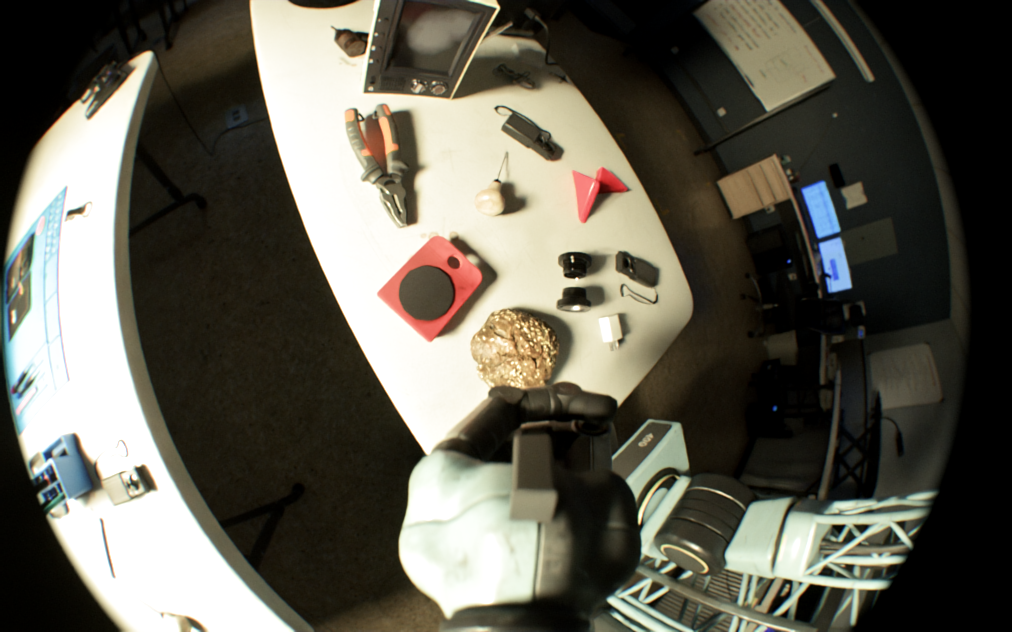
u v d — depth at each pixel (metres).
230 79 0.717
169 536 0.149
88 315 0.139
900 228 0.745
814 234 1.808
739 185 2.009
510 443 0.185
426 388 0.331
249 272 0.749
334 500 0.750
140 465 0.156
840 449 1.033
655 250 0.548
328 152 0.318
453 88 0.376
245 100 0.757
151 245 0.575
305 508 0.704
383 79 0.327
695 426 1.527
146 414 0.182
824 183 1.398
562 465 0.199
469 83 0.427
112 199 0.162
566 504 0.091
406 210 0.341
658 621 0.233
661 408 1.388
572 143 0.499
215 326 0.679
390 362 0.319
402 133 0.364
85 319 0.135
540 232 0.429
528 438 0.107
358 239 0.323
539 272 0.416
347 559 0.714
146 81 0.171
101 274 0.156
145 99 0.190
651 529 0.358
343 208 0.320
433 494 0.107
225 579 0.170
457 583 0.080
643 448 0.436
